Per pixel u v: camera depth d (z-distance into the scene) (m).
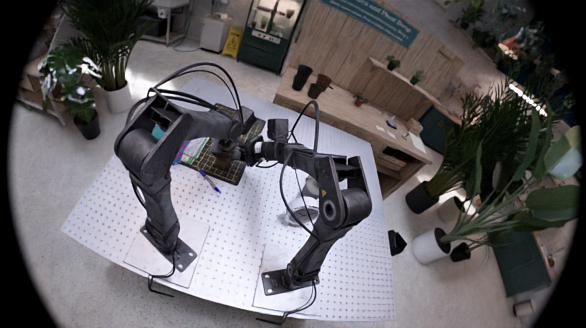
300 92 1.410
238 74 3.005
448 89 3.498
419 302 1.567
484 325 1.539
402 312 1.452
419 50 1.395
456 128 2.017
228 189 0.720
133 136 0.238
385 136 1.482
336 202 0.319
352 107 1.583
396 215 2.253
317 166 0.380
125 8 1.041
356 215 0.327
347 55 1.554
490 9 2.101
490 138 1.420
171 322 0.902
